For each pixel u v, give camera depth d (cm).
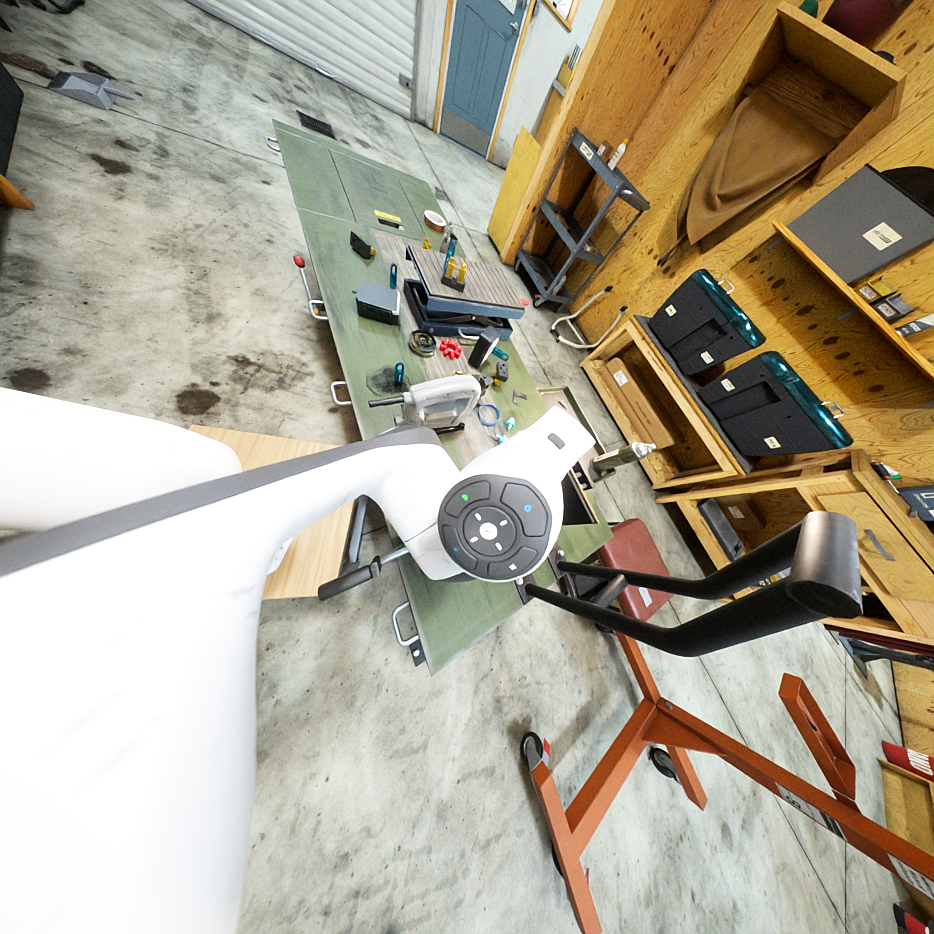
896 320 105.1
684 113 143.6
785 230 114.3
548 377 182.3
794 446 119.0
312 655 70.8
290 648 69.5
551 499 11.5
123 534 5.6
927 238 91.6
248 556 7.0
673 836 92.0
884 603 101.7
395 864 61.9
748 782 115.3
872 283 105.2
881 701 199.4
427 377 62.7
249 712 5.7
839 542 17.4
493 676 88.2
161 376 82.2
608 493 157.4
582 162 171.8
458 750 76.0
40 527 13.9
